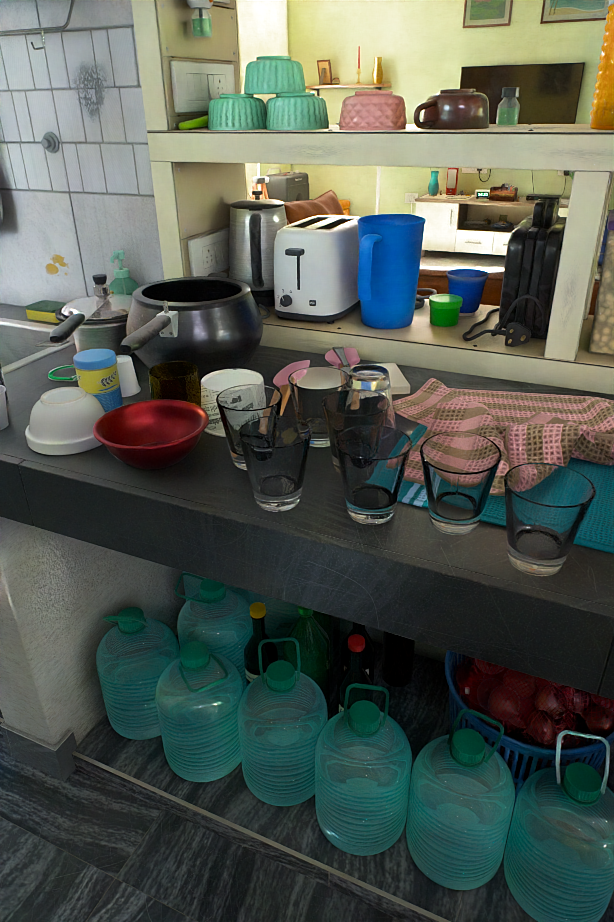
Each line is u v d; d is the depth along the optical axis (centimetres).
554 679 71.7
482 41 536.2
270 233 141.0
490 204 550.6
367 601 78.1
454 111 109.8
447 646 76.0
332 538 77.5
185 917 117.2
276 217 140.7
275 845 123.3
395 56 567.4
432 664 162.0
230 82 139.3
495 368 120.0
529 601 68.5
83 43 129.7
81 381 105.9
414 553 74.7
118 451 89.2
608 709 122.9
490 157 105.0
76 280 157.3
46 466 94.0
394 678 158.3
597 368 112.5
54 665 132.6
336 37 580.1
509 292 119.6
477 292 134.6
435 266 564.2
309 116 118.5
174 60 122.3
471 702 124.7
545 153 101.6
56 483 92.9
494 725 118.8
